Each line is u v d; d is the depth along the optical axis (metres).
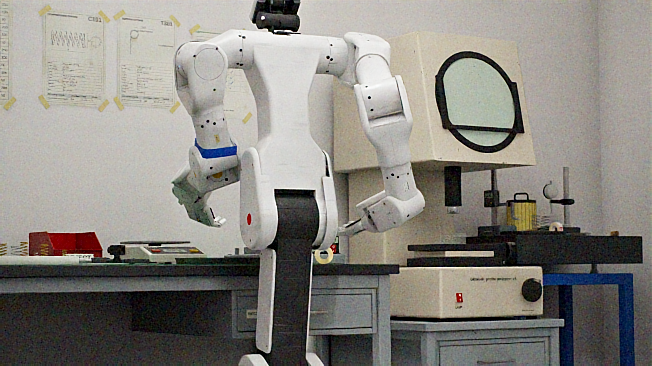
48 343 4.099
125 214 4.261
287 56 3.506
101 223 4.216
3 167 4.055
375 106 3.342
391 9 4.872
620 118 5.306
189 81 3.403
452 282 4.129
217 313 3.688
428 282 4.155
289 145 3.462
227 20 4.502
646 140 5.185
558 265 5.236
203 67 3.403
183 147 4.386
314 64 3.536
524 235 4.600
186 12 4.420
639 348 5.185
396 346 4.253
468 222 5.007
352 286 3.829
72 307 4.148
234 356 4.443
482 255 4.346
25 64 4.111
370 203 3.459
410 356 4.189
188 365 4.350
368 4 4.818
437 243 4.582
